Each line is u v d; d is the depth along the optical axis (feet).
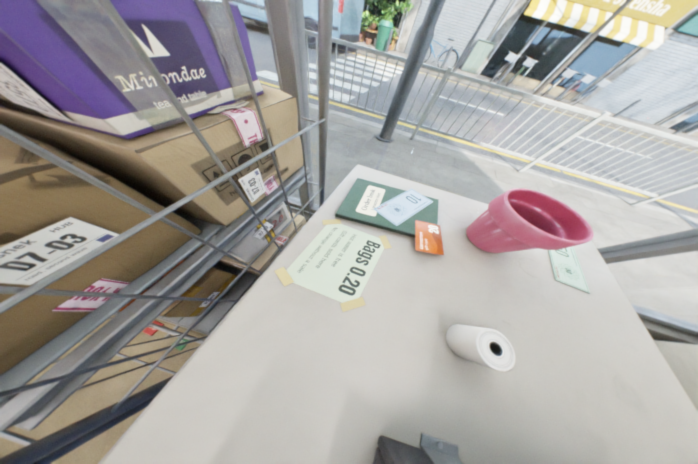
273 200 1.319
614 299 1.108
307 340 0.702
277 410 0.572
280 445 0.530
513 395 0.707
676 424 0.744
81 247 0.590
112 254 0.689
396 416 0.612
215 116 0.742
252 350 0.654
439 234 1.135
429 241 1.083
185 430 0.517
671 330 3.187
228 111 0.774
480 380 0.719
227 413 0.550
